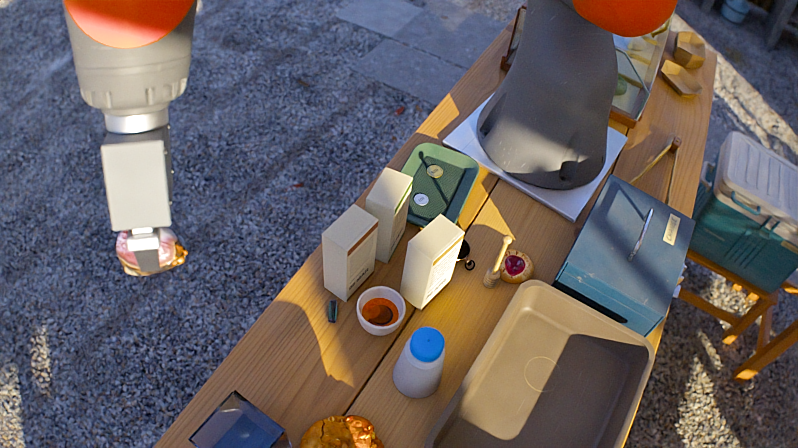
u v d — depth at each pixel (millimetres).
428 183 893
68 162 2003
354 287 749
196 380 1518
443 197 877
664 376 1637
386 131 2204
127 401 1443
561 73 782
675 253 743
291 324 728
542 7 773
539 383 696
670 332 1721
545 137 851
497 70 1106
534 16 788
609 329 704
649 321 699
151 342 1572
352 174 2047
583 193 902
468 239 837
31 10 2695
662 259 734
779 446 1453
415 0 2866
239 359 689
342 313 744
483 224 857
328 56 2479
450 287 783
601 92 792
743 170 1373
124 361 1519
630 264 725
